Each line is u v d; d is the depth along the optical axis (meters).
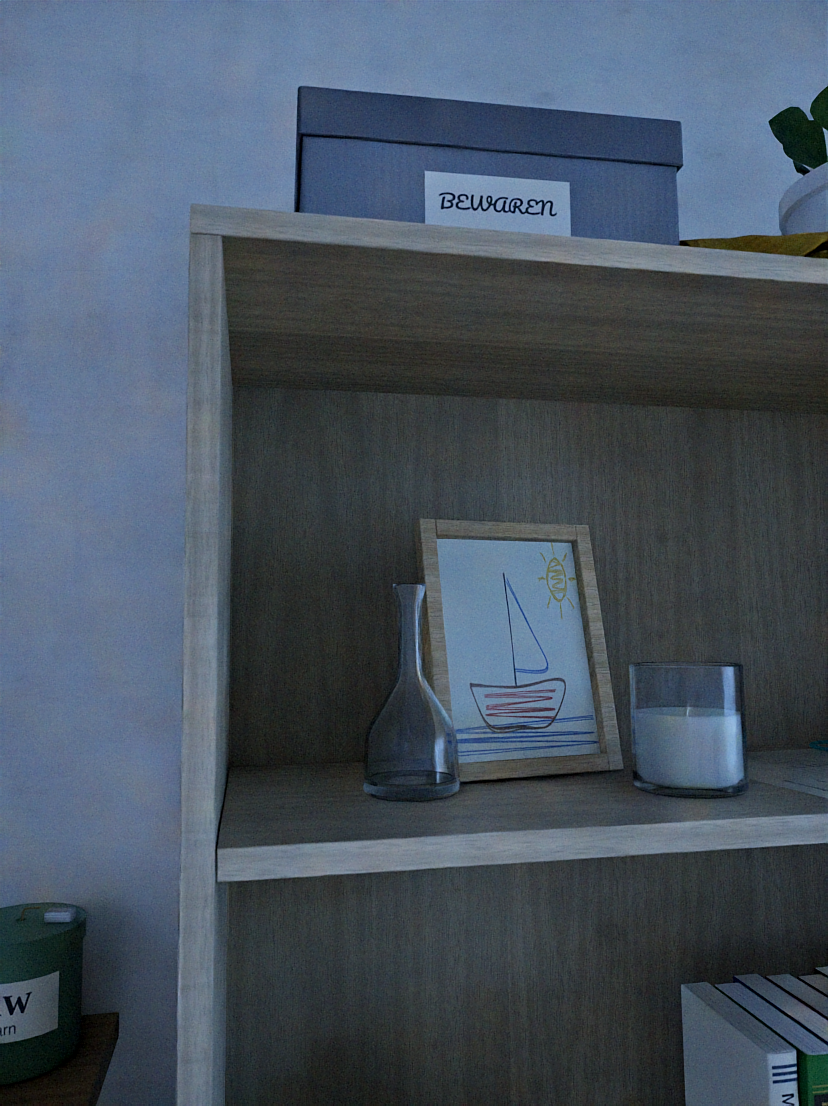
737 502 0.836
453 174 0.544
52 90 0.754
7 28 0.751
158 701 0.722
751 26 0.906
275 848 0.447
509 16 0.850
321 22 0.810
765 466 0.846
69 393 0.732
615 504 0.810
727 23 0.900
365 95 0.537
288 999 0.709
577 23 0.865
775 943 0.799
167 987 0.702
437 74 0.829
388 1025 0.723
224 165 0.778
